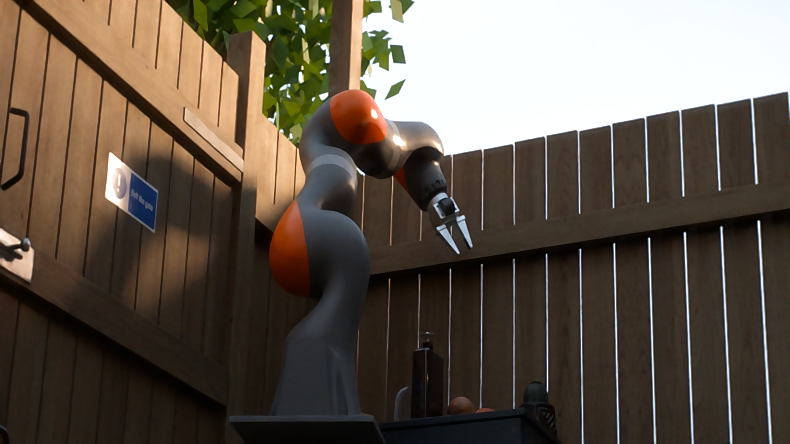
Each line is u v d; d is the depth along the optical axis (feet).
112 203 10.242
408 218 13.569
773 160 12.043
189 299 11.094
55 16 9.697
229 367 11.452
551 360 12.461
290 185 13.323
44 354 9.343
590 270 12.535
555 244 12.606
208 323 11.325
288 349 9.878
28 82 9.468
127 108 10.554
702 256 12.091
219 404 11.243
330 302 10.180
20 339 9.127
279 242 10.367
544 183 13.000
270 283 12.764
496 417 10.726
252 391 12.261
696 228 12.140
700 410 11.715
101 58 10.162
